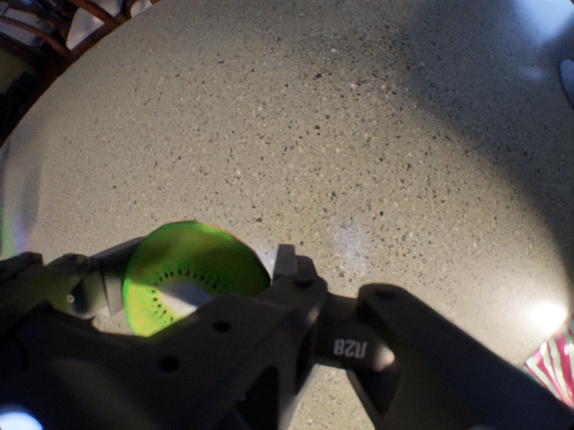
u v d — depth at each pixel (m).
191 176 0.251
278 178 0.234
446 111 0.209
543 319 0.169
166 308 0.073
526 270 0.181
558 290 0.167
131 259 0.075
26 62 1.373
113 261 0.071
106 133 0.283
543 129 0.183
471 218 0.199
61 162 0.302
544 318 0.169
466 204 0.201
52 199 0.301
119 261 0.074
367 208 0.218
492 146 0.197
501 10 0.195
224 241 0.076
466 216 0.200
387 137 0.219
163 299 0.073
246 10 0.259
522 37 0.188
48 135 0.321
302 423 0.211
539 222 0.181
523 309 0.178
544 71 0.181
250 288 0.074
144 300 0.073
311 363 0.052
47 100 0.337
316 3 0.242
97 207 0.276
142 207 0.260
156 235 0.076
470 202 0.200
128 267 0.074
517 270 0.184
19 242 0.325
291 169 0.233
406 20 0.221
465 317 0.192
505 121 0.195
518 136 0.191
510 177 0.192
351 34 0.232
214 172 0.246
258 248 0.233
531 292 0.177
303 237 0.226
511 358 0.174
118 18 0.772
